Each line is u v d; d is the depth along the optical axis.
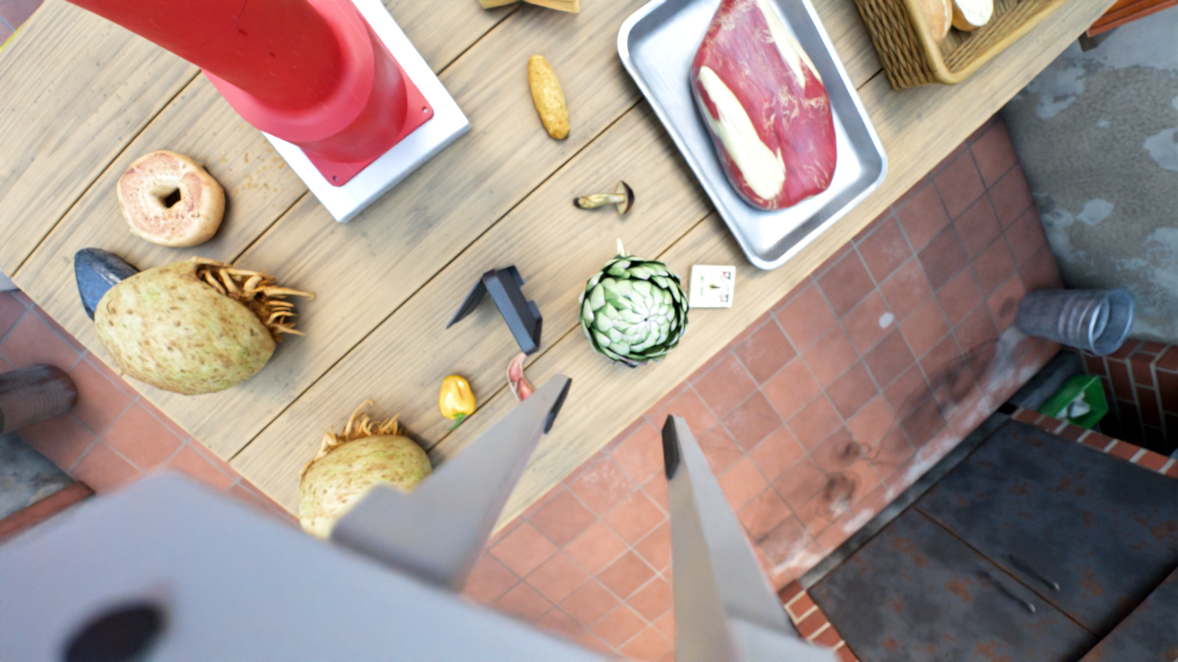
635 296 0.305
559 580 1.400
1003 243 1.360
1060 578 1.031
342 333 0.396
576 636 1.473
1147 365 1.247
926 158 0.446
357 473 0.326
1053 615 0.984
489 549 1.328
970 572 1.197
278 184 0.357
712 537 0.078
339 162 0.342
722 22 0.348
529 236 0.401
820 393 1.381
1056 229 1.339
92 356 1.010
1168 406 1.261
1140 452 1.100
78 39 0.304
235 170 0.348
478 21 0.351
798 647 0.053
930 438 1.513
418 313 0.403
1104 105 0.991
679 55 0.380
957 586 1.194
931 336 1.401
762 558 1.519
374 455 0.343
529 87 0.370
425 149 0.354
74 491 1.045
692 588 0.073
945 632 1.126
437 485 0.066
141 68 0.318
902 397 1.443
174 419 0.389
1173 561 0.883
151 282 0.273
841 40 0.401
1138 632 0.832
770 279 0.451
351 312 0.392
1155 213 1.044
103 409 1.044
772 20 0.345
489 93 0.366
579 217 0.404
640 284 0.311
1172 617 0.806
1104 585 0.952
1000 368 1.491
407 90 0.337
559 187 0.395
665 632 1.535
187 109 0.331
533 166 0.387
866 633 1.266
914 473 1.543
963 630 1.100
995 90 0.440
